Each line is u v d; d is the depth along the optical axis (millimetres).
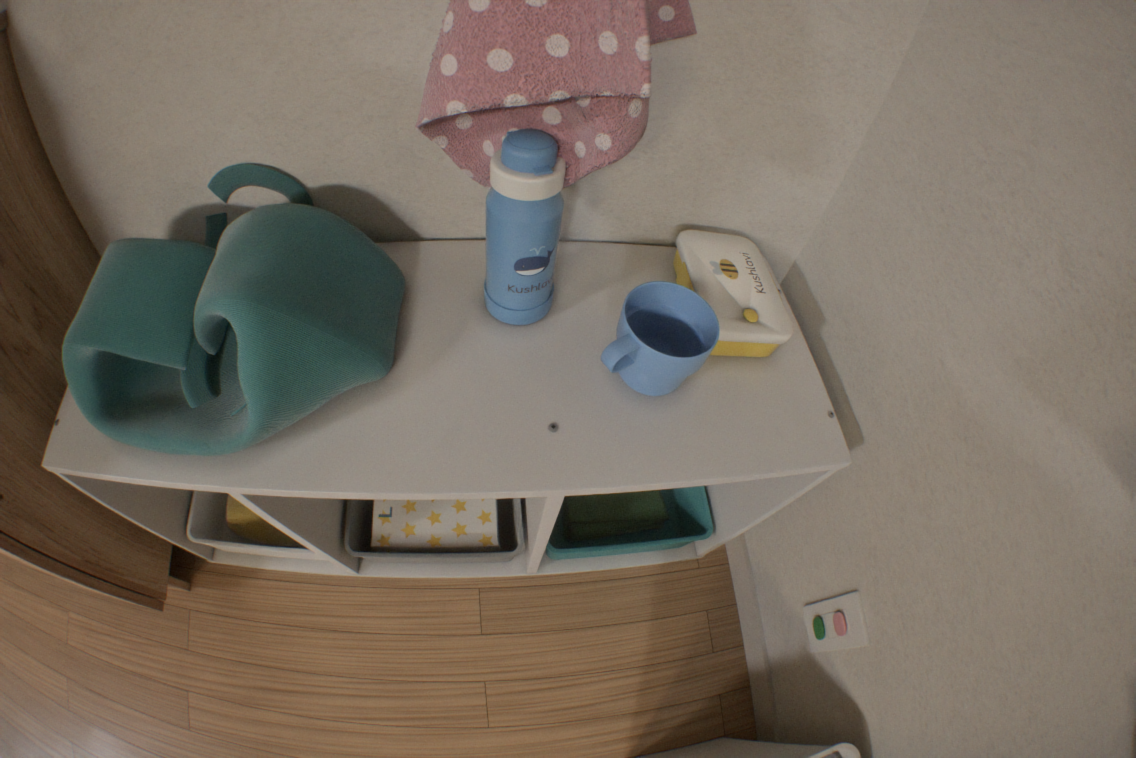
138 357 276
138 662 469
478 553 606
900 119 349
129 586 418
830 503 510
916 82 311
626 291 483
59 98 203
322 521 526
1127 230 132
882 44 308
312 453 342
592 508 739
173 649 508
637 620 682
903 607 363
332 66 311
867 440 450
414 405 379
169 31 221
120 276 266
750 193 483
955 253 315
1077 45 116
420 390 388
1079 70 127
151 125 291
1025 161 215
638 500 756
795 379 449
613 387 415
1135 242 126
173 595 561
